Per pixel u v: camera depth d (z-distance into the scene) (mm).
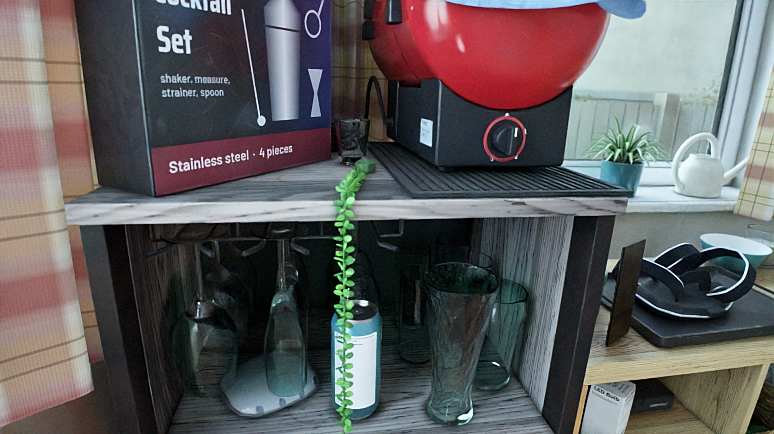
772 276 970
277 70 509
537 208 442
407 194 439
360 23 855
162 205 385
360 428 556
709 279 796
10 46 350
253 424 556
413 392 626
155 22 371
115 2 364
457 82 482
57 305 418
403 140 672
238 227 498
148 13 364
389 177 518
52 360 425
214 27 424
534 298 607
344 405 465
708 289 803
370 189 456
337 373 551
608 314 790
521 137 506
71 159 446
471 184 466
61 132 435
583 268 492
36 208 389
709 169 1195
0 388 396
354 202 411
